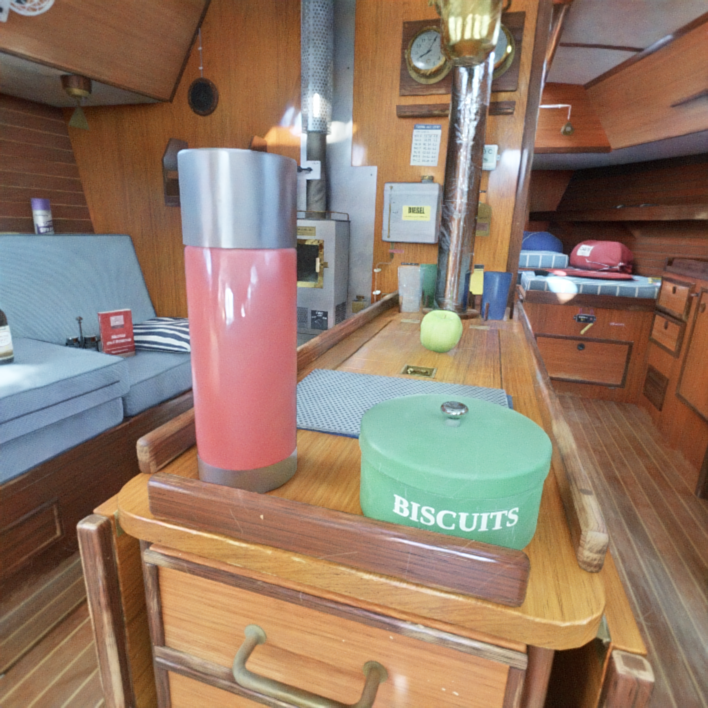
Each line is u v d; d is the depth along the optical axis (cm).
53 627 103.6
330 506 34.4
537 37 145.2
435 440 30.7
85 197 212.4
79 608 109.0
